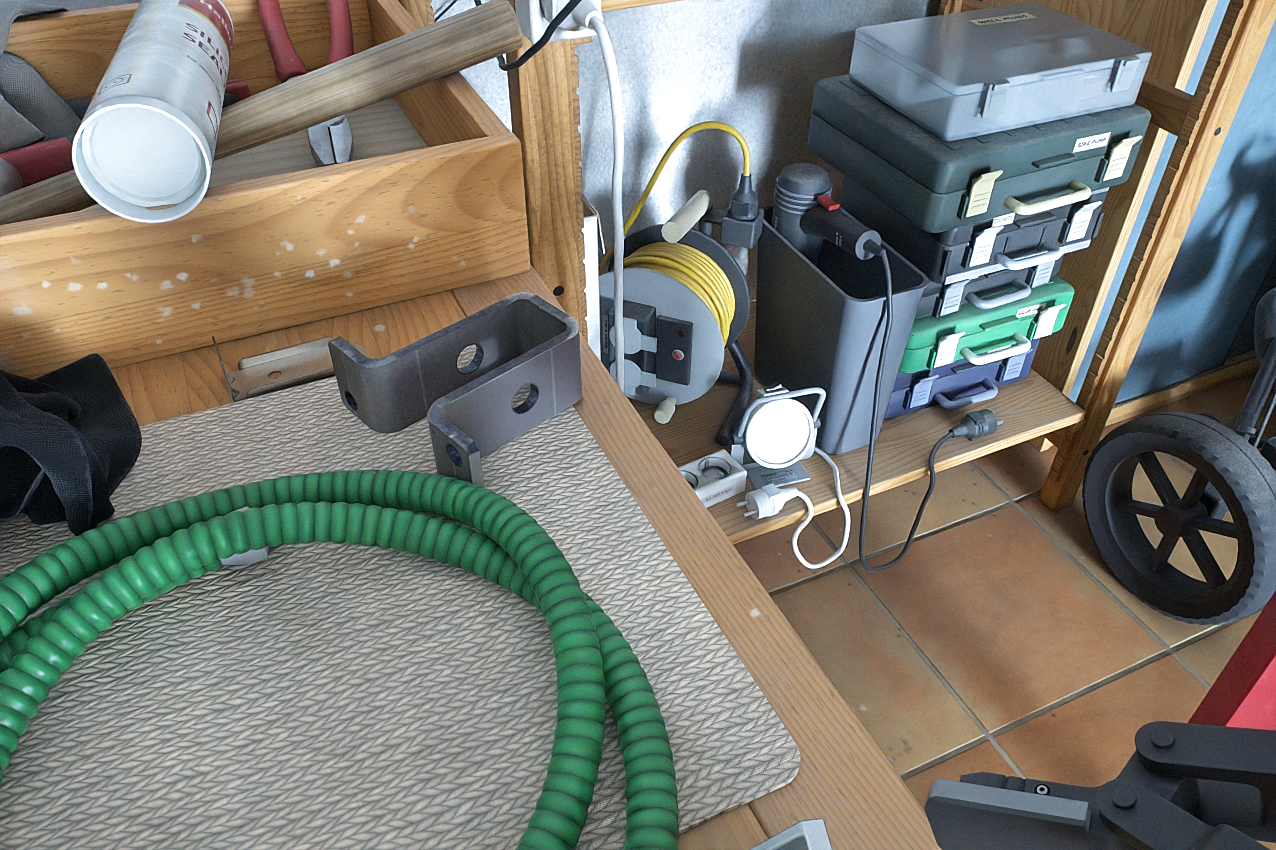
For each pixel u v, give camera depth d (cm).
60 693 30.8
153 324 43.5
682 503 37.7
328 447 39.7
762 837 27.6
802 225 128.2
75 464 33.8
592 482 38.2
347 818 27.7
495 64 127.7
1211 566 133.1
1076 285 150.8
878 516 156.5
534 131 78.5
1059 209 125.8
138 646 32.2
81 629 30.0
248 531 32.4
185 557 31.6
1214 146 117.9
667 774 27.2
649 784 26.8
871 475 132.6
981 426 136.2
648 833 25.6
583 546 35.7
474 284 49.5
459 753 29.3
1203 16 120.9
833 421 131.2
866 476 129.0
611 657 30.2
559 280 88.4
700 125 117.6
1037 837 22.7
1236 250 157.7
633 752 27.7
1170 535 135.0
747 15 139.2
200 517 34.8
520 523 32.5
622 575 34.6
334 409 41.5
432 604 33.6
